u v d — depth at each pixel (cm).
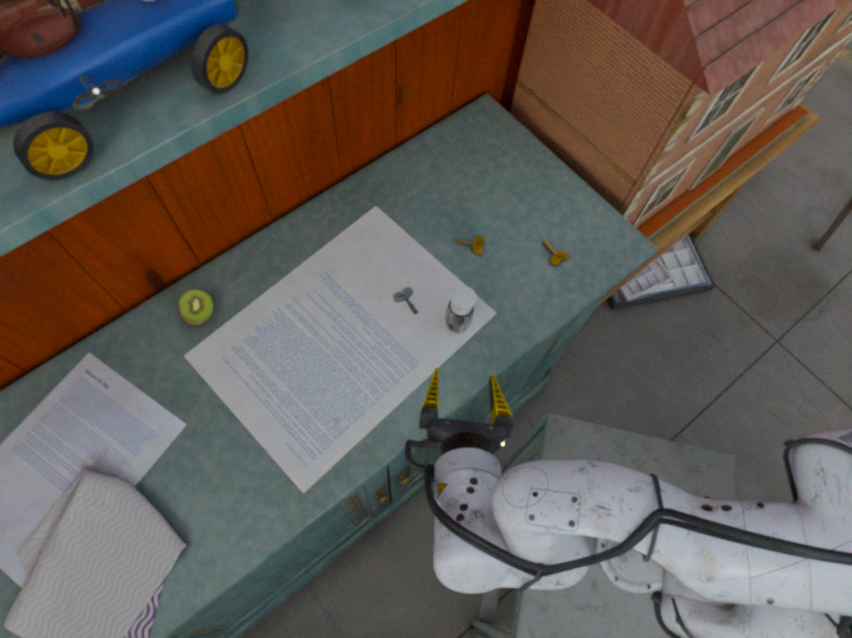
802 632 59.4
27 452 87.0
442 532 58.0
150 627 77.9
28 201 41.2
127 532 82.0
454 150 112.1
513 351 95.5
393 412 90.9
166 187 83.1
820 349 186.2
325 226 104.5
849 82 234.8
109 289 91.2
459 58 105.0
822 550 37.6
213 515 84.1
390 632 150.9
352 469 87.2
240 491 85.5
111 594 79.2
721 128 113.3
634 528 47.6
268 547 82.5
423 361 94.3
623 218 106.6
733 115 112.6
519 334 96.7
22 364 91.1
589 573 99.1
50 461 86.6
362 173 109.4
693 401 178.2
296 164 98.0
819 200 210.2
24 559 80.4
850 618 54.5
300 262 101.3
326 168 104.2
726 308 191.5
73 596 79.0
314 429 89.4
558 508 49.8
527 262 102.3
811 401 179.0
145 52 41.2
